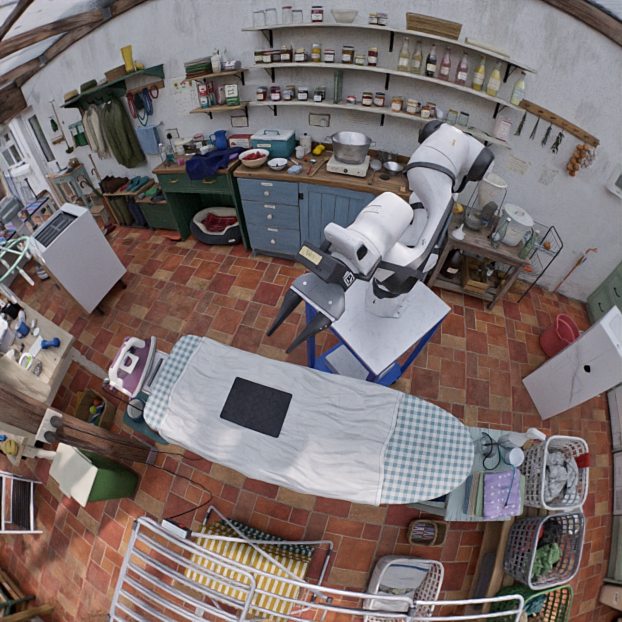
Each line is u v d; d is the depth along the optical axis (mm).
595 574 614
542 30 649
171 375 871
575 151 1125
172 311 2129
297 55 1228
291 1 1003
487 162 516
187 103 1775
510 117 1250
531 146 1337
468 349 1925
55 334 1116
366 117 1650
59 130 2053
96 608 652
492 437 982
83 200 3040
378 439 757
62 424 720
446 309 1053
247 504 1323
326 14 1060
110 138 1972
